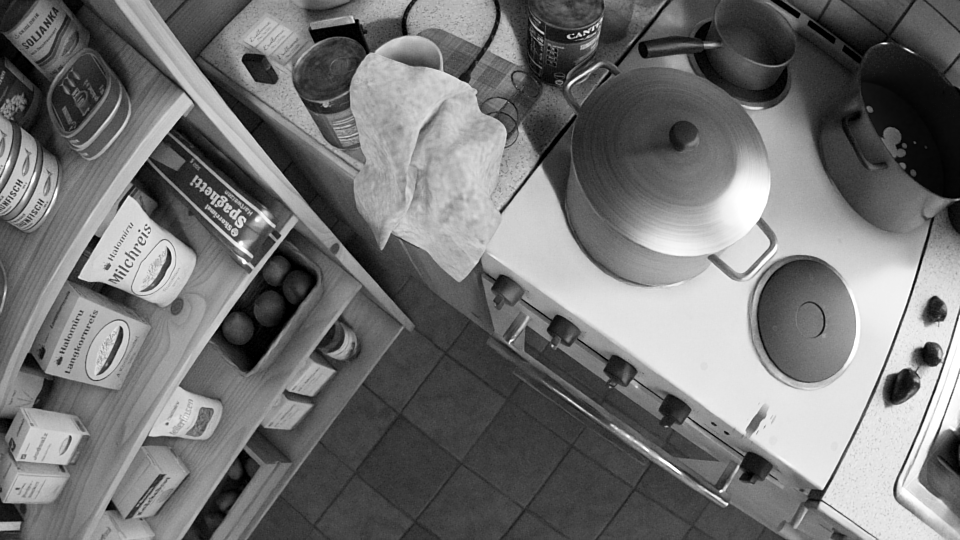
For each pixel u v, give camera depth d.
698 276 0.608
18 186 0.344
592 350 0.693
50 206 0.396
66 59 0.435
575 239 0.624
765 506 0.964
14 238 0.394
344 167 0.661
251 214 0.654
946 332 0.571
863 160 0.509
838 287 0.589
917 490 0.512
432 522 1.367
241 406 0.974
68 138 0.372
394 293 1.548
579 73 0.559
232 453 0.948
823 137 0.632
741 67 0.630
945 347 0.565
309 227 0.758
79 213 0.396
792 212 0.626
